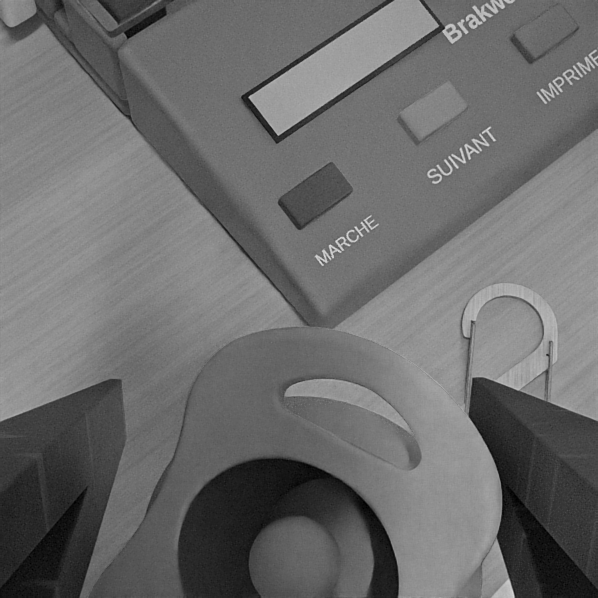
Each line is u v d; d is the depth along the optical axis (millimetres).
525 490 121
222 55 371
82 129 414
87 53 399
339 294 359
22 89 421
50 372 374
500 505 121
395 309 386
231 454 131
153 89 365
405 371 122
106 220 398
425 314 385
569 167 411
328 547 129
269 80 369
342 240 363
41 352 377
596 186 408
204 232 397
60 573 120
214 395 132
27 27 433
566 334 383
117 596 131
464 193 374
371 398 372
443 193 373
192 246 394
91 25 374
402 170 372
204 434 132
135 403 370
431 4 388
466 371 376
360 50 377
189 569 151
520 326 384
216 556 155
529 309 387
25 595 118
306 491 149
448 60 384
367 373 124
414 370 122
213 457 132
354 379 125
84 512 129
